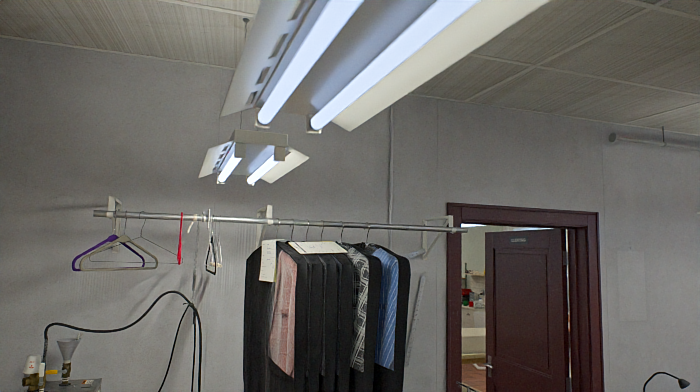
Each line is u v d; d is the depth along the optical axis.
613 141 3.160
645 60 2.240
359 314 1.994
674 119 3.161
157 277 2.272
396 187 2.716
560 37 2.029
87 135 2.237
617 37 2.015
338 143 2.631
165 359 2.248
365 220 2.637
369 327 1.978
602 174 3.210
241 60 0.703
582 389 3.057
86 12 1.922
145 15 1.934
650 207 3.318
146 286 2.253
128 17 1.955
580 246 3.143
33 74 2.191
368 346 1.970
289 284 1.979
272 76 0.834
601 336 3.051
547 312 3.342
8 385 2.044
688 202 3.439
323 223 2.222
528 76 2.477
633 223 3.254
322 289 1.936
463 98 2.853
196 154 2.385
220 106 2.446
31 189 2.143
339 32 0.659
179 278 2.303
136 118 2.313
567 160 3.127
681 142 3.477
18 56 2.178
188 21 1.976
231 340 2.351
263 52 0.705
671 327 3.270
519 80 2.537
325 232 2.557
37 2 1.853
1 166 2.115
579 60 2.260
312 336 1.899
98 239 2.208
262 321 2.149
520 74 2.442
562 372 3.161
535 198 3.015
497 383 3.811
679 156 3.456
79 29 2.076
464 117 2.907
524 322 3.559
